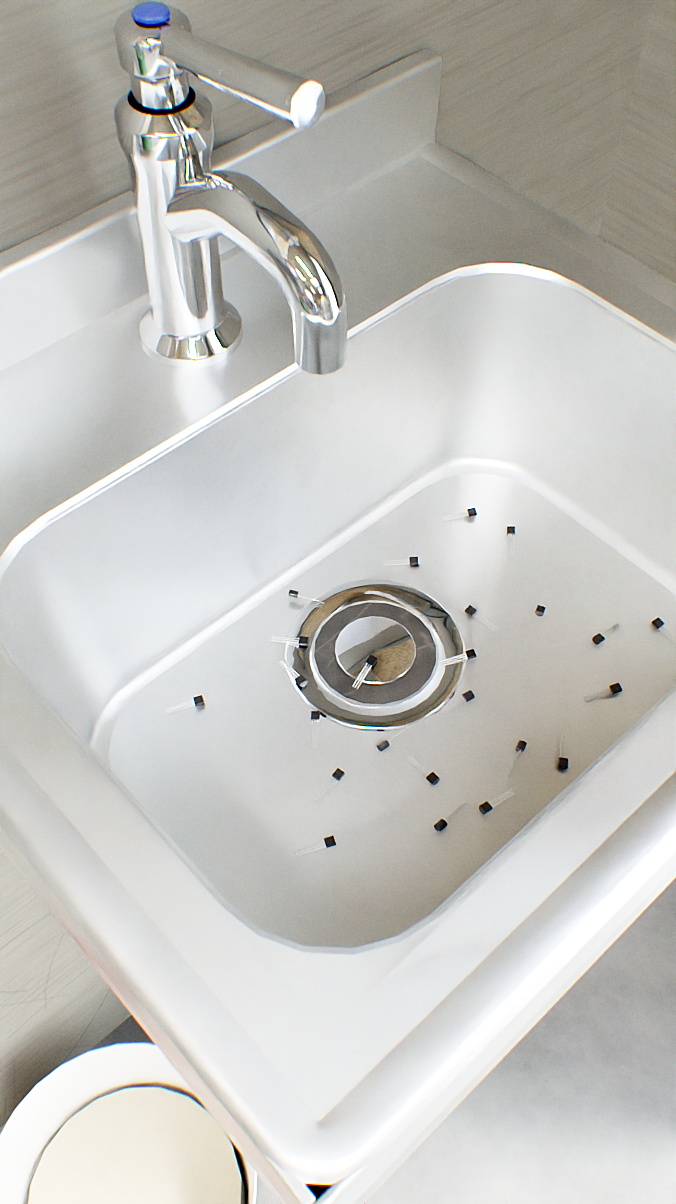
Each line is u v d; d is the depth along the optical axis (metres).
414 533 0.606
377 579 0.588
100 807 0.375
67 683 0.501
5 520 0.449
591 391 0.566
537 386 0.591
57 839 0.367
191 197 0.429
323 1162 0.311
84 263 0.494
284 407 0.514
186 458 0.487
